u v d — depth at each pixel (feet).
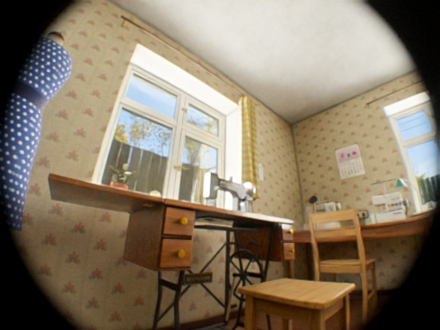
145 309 3.487
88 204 2.669
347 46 6.067
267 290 2.056
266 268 3.611
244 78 7.796
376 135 7.257
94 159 3.698
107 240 3.450
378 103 7.452
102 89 4.175
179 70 6.138
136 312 3.362
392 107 7.148
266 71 7.414
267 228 3.969
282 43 6.242
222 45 6.433
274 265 6.452
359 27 5.330
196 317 4.114
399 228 4.485
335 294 1.727
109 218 3.590
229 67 7.308
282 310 1.820
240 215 3.028
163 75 6.334
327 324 3.963
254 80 7.874
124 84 5.486
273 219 3.585
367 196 6.969
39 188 2.928
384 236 4.720
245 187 4.277
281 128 9.823
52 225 2.918
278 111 9.688
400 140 7.111
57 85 2.621
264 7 5.161
